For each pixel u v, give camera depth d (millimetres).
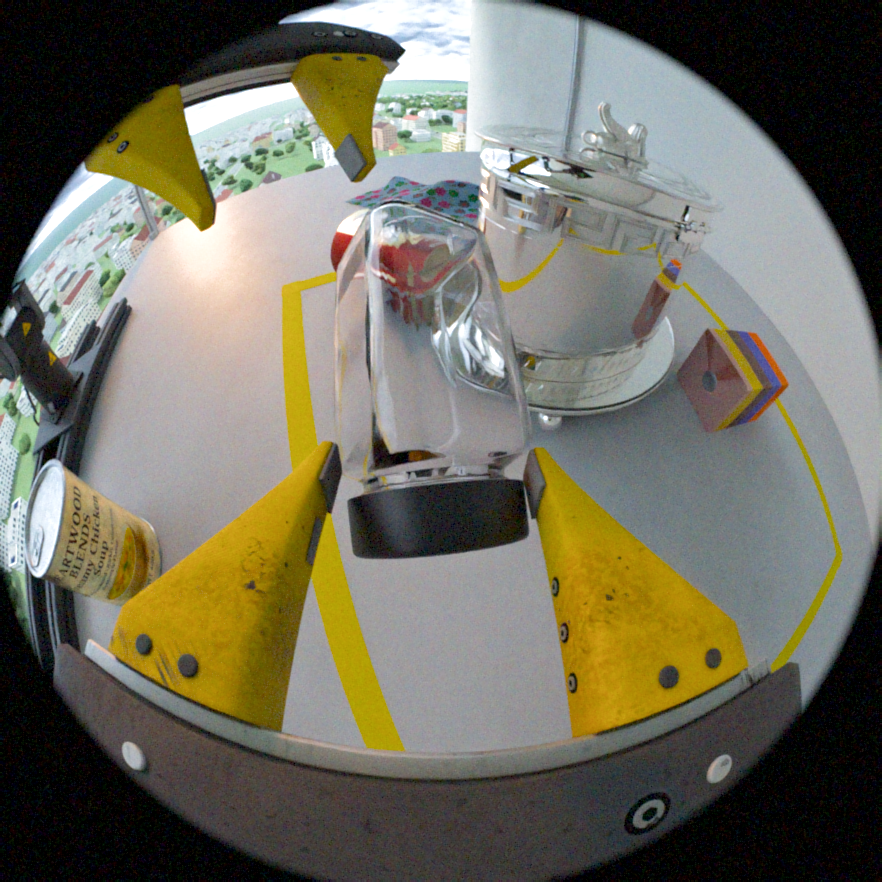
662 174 129
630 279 158
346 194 500
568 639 58
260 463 238
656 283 163
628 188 108
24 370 151
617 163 116
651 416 262
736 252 397
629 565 61
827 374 273
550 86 613
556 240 146
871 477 176
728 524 211
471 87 975
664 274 158
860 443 207
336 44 56
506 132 131
